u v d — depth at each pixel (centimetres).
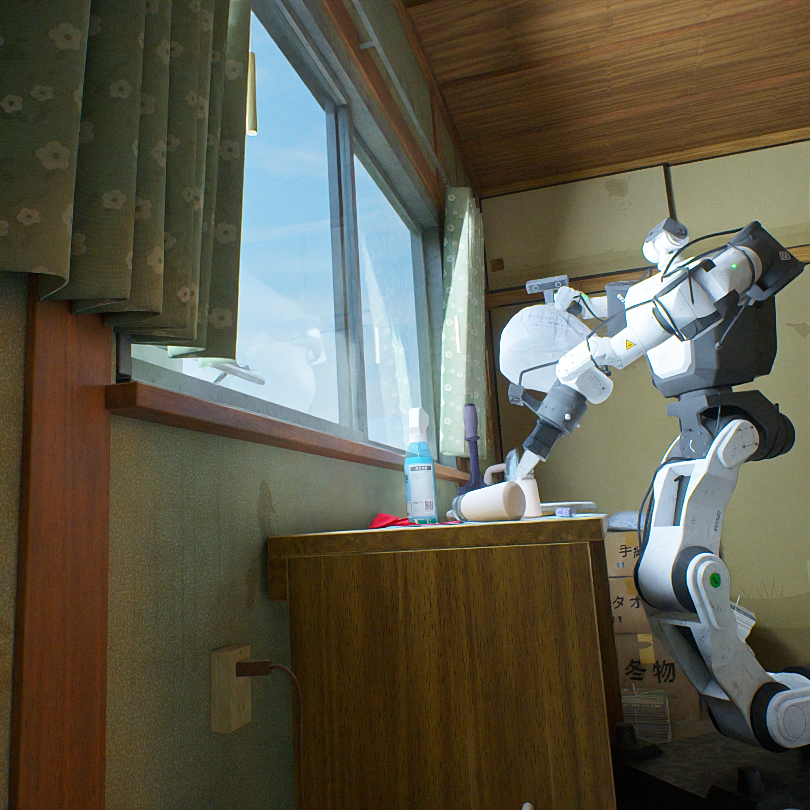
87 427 66.5
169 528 79.0
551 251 336.5
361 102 172.4
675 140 315.5
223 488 91.0
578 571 85.2
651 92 278.1
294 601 95.2
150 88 68.8
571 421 146.5
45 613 59.3
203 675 82.3
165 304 71.0
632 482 309.7
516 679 85.3
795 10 236.7
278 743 97.7
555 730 83.2
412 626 90.0
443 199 256.0
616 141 313.2
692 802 133.7
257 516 98.9
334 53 154.2
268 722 95.7
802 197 310.0
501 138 302.3
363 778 88.8
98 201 62.7
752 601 291.4
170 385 85.6
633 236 326.2
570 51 250.6
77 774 60.7
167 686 75.7
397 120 200.1
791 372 300.4
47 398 62.1
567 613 84.8
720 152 322.4
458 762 85.8
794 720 146.8
